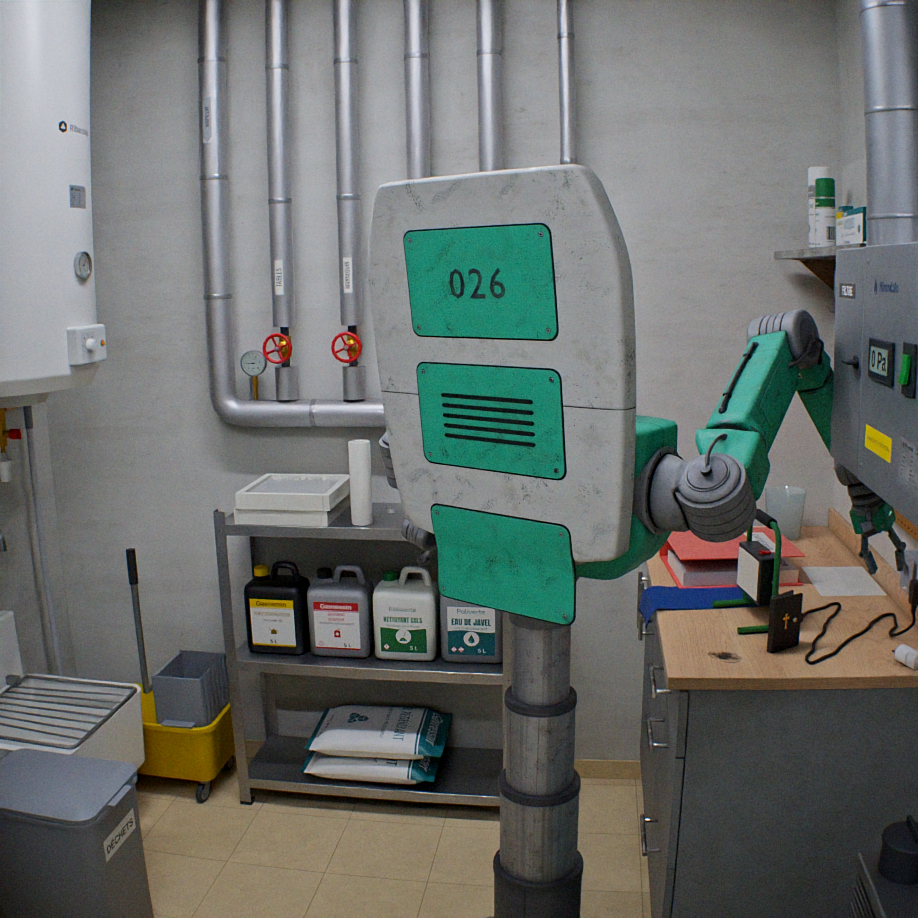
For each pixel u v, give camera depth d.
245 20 2.835
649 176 2.747
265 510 2.782
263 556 3.142
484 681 2.768
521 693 1.549
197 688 2.902
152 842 2.724
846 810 1.804
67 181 2.290
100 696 2.855
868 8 1.516
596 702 3.063
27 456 3.054
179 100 2.912
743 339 2.791
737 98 2.666
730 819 1.844
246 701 3.255
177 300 3.031
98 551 3.238
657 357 2.839
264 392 3.042
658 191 2.751
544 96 2.749
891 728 1.760
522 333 1.315
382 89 2.815
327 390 3.009
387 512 2.894
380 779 2.888
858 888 1.329
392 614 2.838
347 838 2.778
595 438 1.286
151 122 2.938
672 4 2.642
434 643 2.848
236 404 2.954
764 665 1.836
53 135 2.228
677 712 1.837
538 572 1.411
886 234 1.568
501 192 1.274
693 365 2.827
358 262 2.828
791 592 1.924
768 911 1.870
